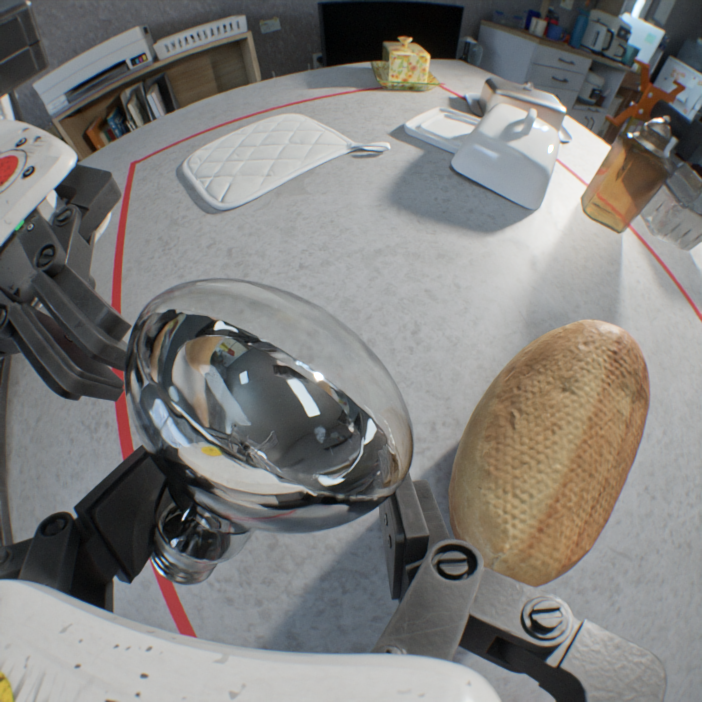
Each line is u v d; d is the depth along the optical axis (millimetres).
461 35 1078
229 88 976
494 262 236
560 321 211
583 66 975
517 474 102
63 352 58
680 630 88
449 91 426
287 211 268
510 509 95
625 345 110
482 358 199
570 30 1062
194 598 133
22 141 57
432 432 179
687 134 517
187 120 411
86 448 173
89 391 65
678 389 179
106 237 275
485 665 110
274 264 239
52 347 57
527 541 87
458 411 184
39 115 592
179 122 412
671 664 75
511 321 211
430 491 75
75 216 73
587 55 901
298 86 445
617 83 1142
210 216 272
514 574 84
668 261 246
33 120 588
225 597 135
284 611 133
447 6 764
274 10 749
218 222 267
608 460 96
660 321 209
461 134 329
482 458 116
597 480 93
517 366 137
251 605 134
